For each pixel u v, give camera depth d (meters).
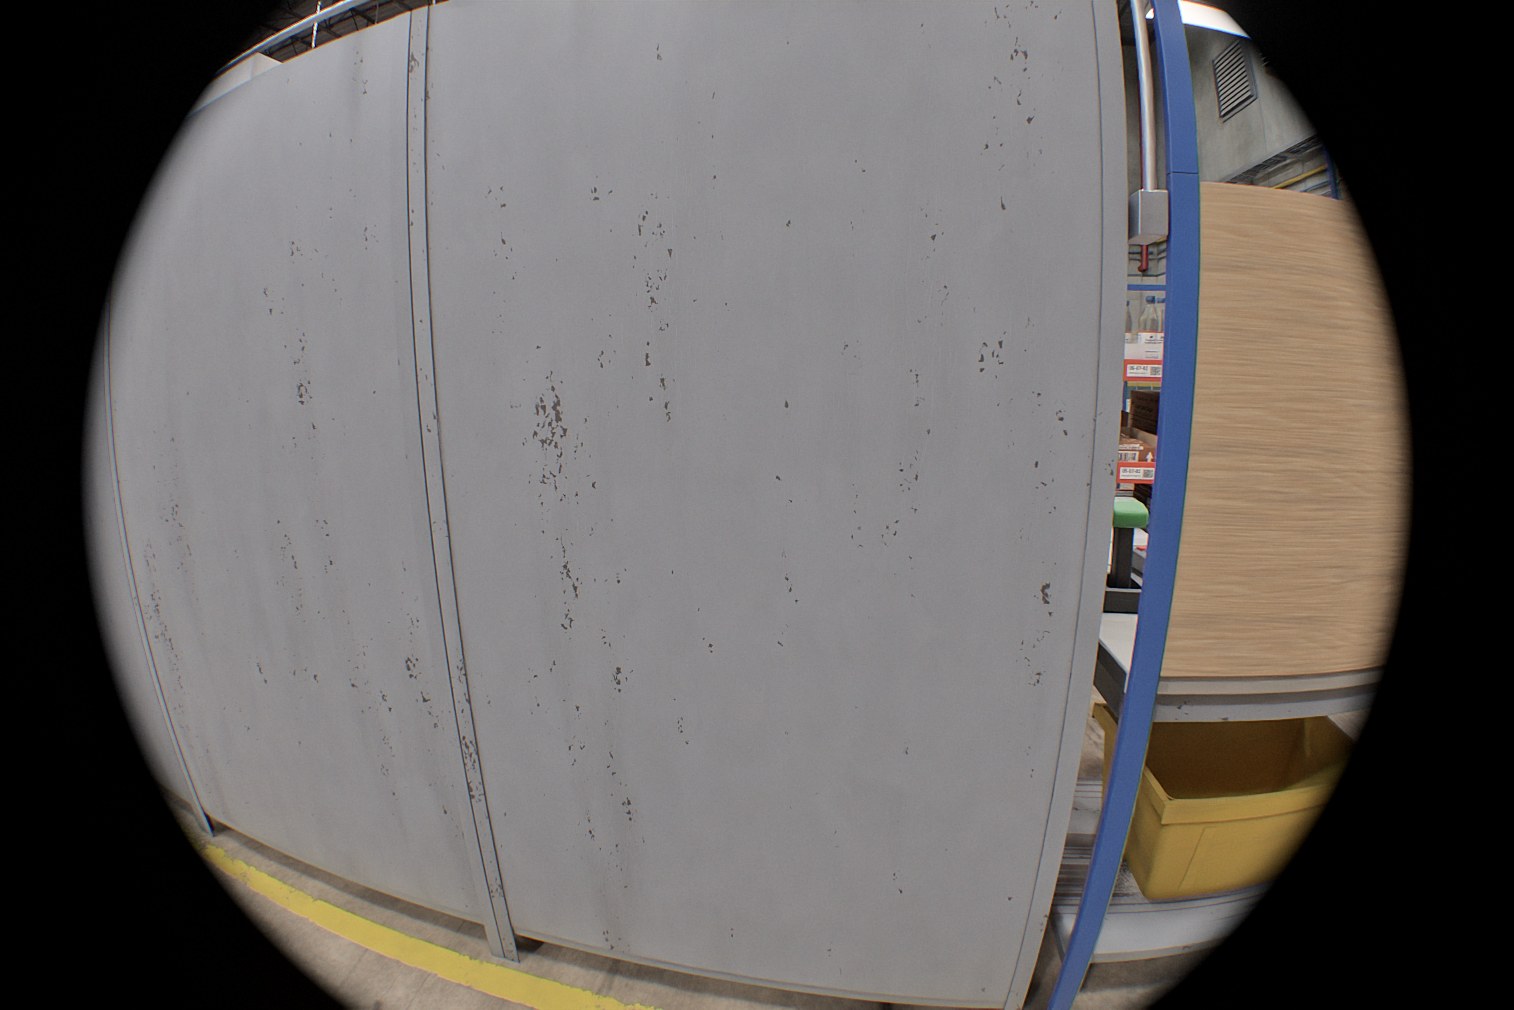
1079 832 1.316
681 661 0.959
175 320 1.083
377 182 0.931
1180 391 0.727
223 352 1.062
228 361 1.062
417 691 1.088
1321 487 0.705
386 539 1.042
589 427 0.924
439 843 1.152
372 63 0.899
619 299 0.881
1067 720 0.845
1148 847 1.085
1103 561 0.799
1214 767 1.317
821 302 0.823
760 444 0.874
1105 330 0.751
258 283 1.017
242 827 1.329
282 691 1.178
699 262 0.848
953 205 0.768
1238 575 0.748
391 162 0.916
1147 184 0.696
